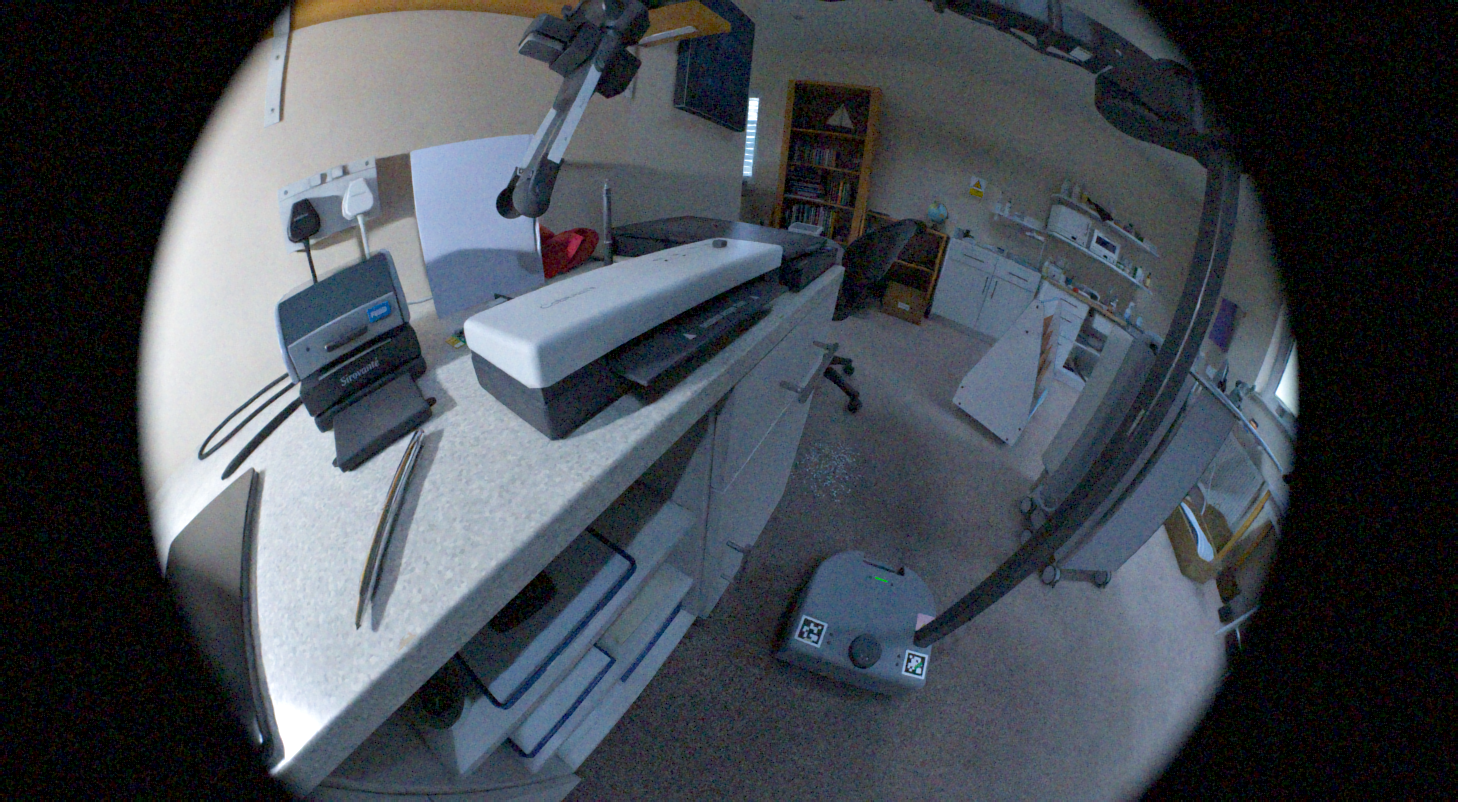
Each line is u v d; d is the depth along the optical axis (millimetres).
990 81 1560
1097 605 616
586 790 377
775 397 469
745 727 543
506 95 352
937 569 874
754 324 347
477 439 185
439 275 310
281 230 152
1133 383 487
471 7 191
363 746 67
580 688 365
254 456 113
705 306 297
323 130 141
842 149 2688
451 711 175
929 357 2109
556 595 309
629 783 410
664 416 220
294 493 111
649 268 273
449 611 101
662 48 539
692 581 560
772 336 354
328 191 184
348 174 198
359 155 210
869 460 1274
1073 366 2137
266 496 96
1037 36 107
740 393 334
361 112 176
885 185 2693
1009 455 1324
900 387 1744
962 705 514
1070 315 1851
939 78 1820
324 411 154
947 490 1148
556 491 163
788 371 485
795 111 2549
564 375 175
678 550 531
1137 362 472
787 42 2137
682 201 874
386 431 162
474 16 213
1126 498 500
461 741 161
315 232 187
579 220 618
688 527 430
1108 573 648
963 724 469
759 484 602
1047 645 575
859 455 1294
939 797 320
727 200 1066
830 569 736
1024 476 1204
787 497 1112
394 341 198
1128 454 208
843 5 1279
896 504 1096
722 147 915
